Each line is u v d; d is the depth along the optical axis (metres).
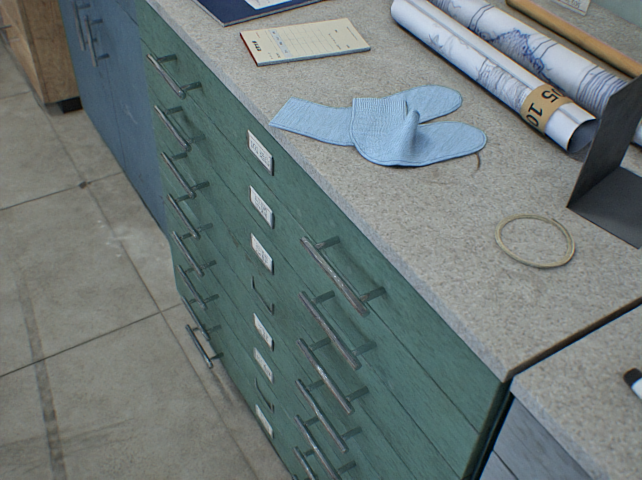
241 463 1.520
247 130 0.986
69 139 2.329
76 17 1.769
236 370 1.525
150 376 1.670
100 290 1.858
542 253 0.743
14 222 2.029
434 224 0.768
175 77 1.186
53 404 1.603
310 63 1.005
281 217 0.989
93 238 1.997
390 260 0.749
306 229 0.926
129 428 1.568
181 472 1.498
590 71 0.914
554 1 1.188
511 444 0.676
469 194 0.808
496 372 0.648
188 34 1.050
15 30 2.349
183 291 1.714
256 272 1.171
